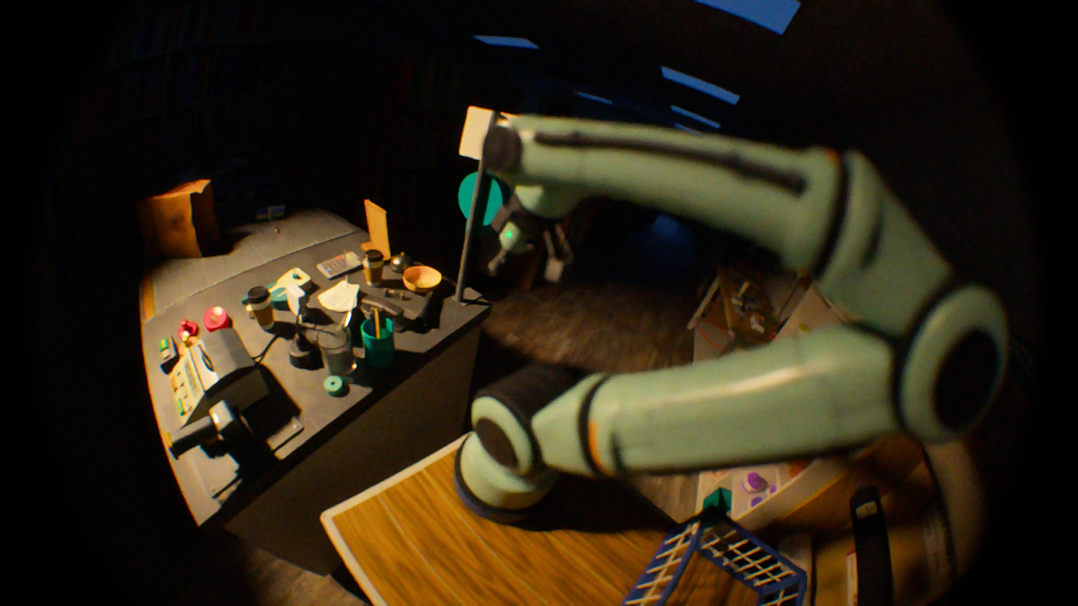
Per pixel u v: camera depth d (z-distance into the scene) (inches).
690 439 7.55
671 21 70.60
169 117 51.70
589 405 10.47
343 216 127.33
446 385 38.19
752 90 96.62
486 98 134.01
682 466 7.98
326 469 21.34
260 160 110.99
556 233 113.75
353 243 41.51
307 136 130.08
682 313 135.94
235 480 12.30
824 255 4.57
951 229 17.01
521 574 13.34
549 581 13.25
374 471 29.70
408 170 116.30
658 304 136.30
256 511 13.87
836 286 4.56
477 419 13.27
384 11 109.53
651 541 16.32
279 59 93.54
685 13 60.95
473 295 38.55
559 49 156.02
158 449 24.88
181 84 45.40
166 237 22.52
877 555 10.32
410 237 126.01
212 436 11.61
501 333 90.67
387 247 39.04
